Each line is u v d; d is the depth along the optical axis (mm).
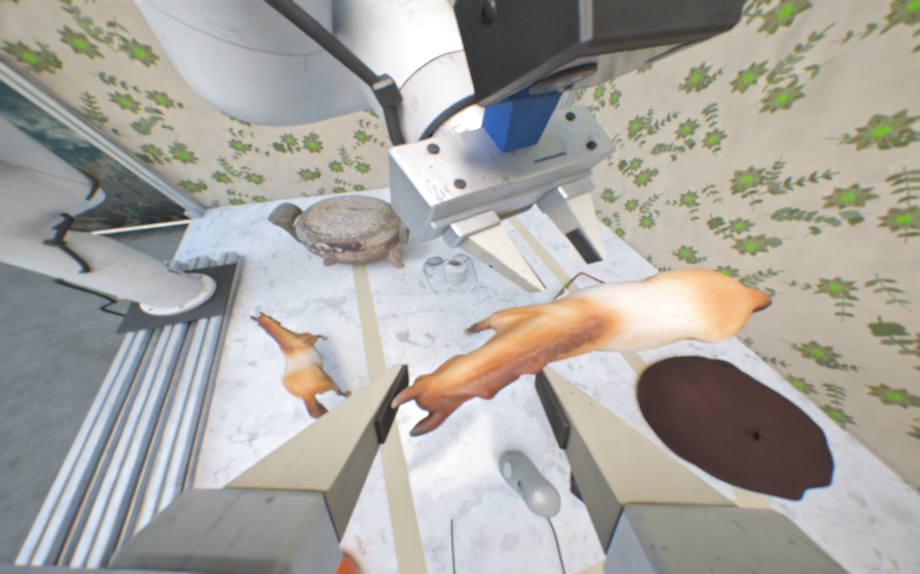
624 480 51
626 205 664
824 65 326
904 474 374
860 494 365
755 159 412
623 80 567
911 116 285
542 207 170
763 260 444
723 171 455
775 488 302
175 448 361
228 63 111
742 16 376
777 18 348
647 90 528
